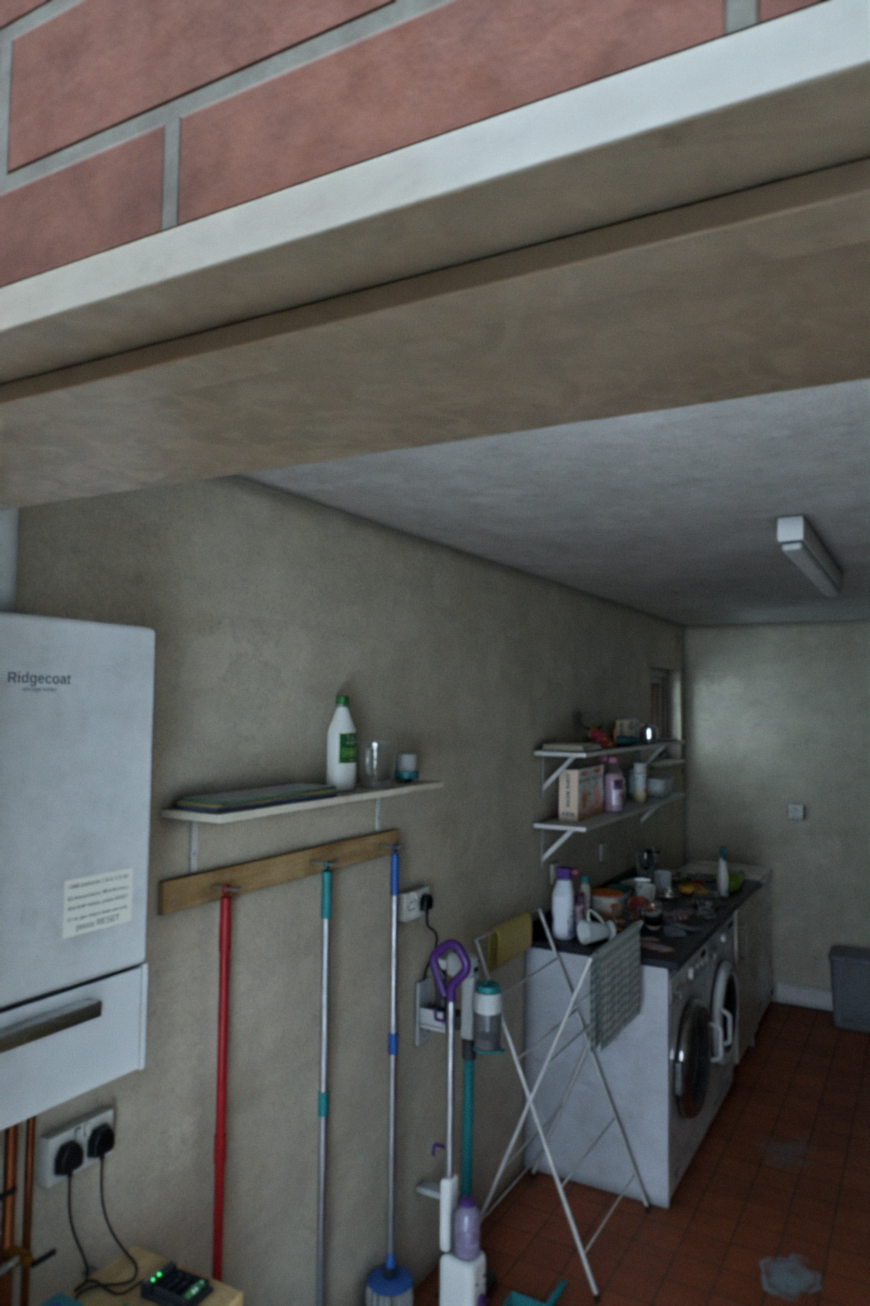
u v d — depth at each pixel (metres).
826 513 2.472
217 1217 1.952
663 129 0.262
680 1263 2.943
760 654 5.728
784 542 2.540
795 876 5.551
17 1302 1.597
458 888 3.099
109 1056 1.394
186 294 0.372
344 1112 2.483
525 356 0.434
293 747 2.313
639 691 5.057
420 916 2.867
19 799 1.264
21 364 0.453
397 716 2.766
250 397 0.498
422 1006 2.845
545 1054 3.527
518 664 3.582
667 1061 3.293
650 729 4.572
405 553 2.825
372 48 0.315
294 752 2.317
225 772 2.090
